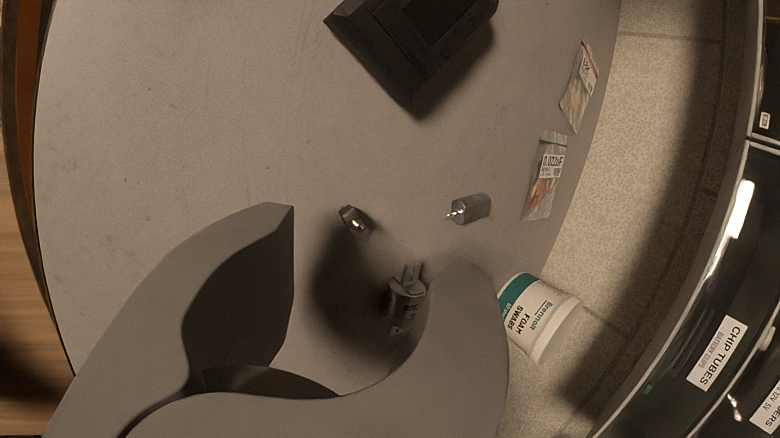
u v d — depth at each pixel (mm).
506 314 303
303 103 136
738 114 154
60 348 128
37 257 113
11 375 99
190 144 114
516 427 362
